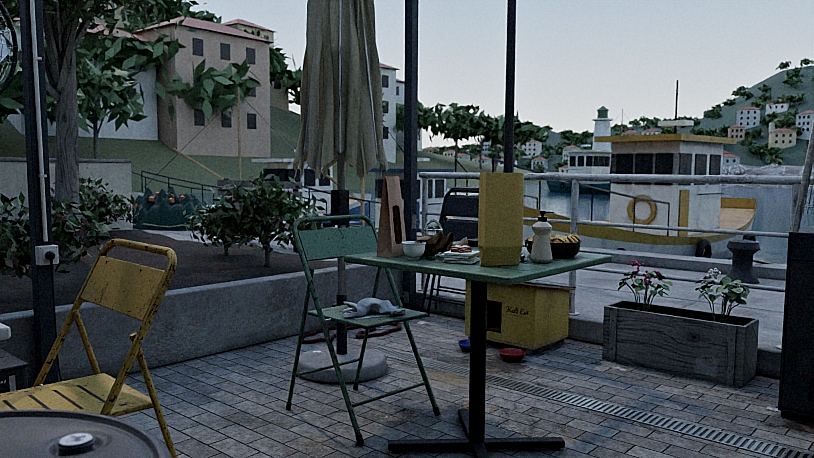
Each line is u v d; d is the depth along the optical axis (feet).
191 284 14.057
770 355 11.162
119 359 10.972
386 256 7.728
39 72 9.454
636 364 11.763
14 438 2.548
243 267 16.204
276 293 13.300
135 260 18.365
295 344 13.082
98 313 10.661
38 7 9.388
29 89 9.374
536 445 8.159
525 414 9.413
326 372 10.703
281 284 13.379
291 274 13.814
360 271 15.032
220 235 18.453
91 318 10.583
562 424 9.052
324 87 10.512
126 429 2.663
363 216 9.949
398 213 7.979
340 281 11.231
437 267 6.964
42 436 2.568
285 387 10.511
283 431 8.753
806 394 9.108
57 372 9.915
